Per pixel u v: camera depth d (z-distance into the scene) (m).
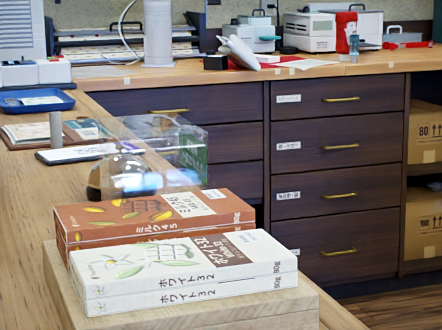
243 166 2.668
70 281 0.636
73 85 1.872
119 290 0.572
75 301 0.597
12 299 0.680
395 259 2.935
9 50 2.129
